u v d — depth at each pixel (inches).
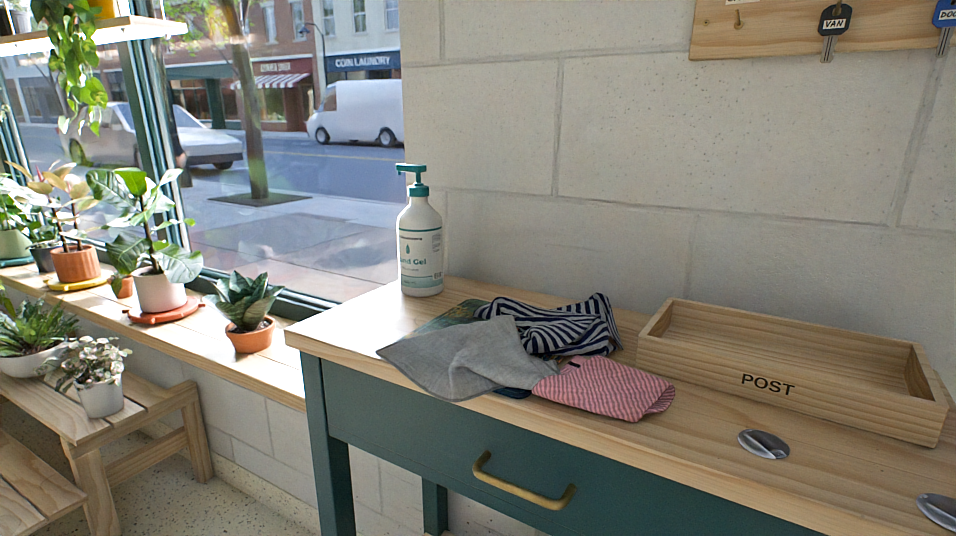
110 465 55.59
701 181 25.63
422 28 31.63
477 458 22.43
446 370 21.93
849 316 23.89
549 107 28.72
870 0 20.13
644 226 27.73
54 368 60.63
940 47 18.97
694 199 26.03
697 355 20.78
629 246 28.48
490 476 20.43
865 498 15.05
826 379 18.44
